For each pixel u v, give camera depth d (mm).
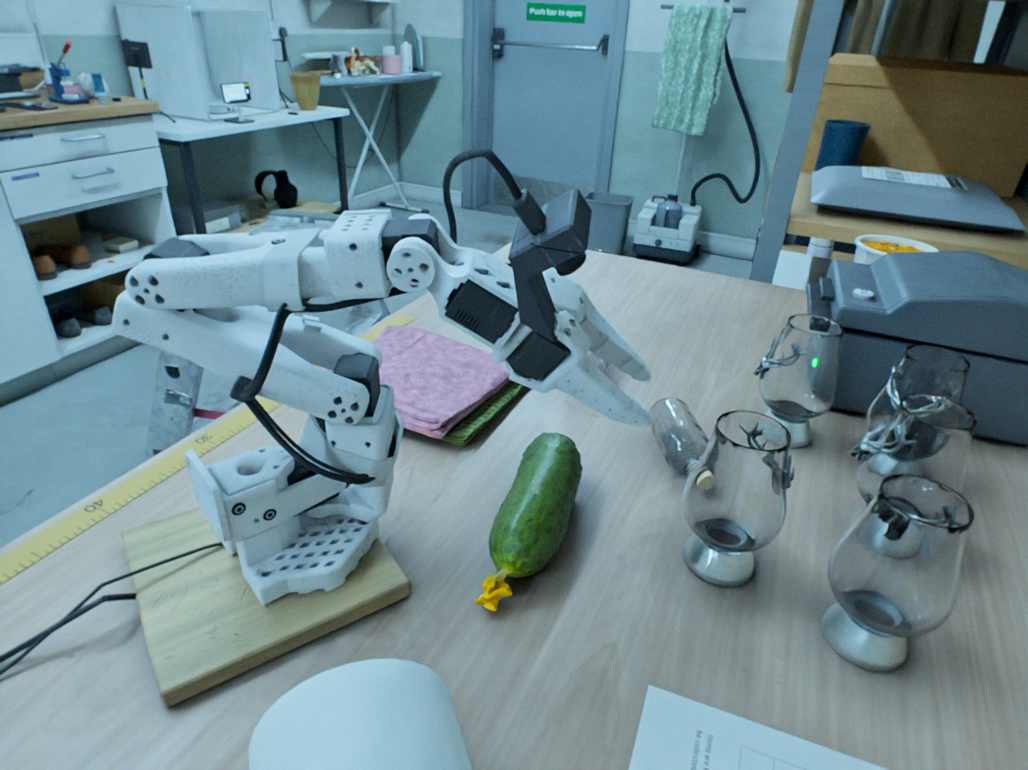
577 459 502
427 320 799
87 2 2604
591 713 357
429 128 4538
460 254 372
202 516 459
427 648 389
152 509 483
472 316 341
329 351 407
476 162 4498
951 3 1842
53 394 2272
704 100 3415
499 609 417
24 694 352
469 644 393
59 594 411
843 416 645
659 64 3741
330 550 415
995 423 601
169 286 329
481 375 634
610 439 591
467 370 642
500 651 389
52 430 2086
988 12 2096
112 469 1930
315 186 4038
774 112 3599
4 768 318
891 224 991
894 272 647
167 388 1453
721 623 415
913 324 587
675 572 452
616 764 334
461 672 376
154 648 365
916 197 982
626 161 4059
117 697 353
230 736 337
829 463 574
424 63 4347
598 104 4179
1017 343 565
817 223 977
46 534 455
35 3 2443
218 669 356
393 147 4658
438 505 502
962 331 576
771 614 423
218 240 371
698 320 837
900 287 610
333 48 3887
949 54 1903
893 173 1091
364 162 4335
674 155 3922
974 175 1209
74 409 2197
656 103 3839
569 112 4280
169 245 356
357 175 4043
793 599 435
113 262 2442
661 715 358
